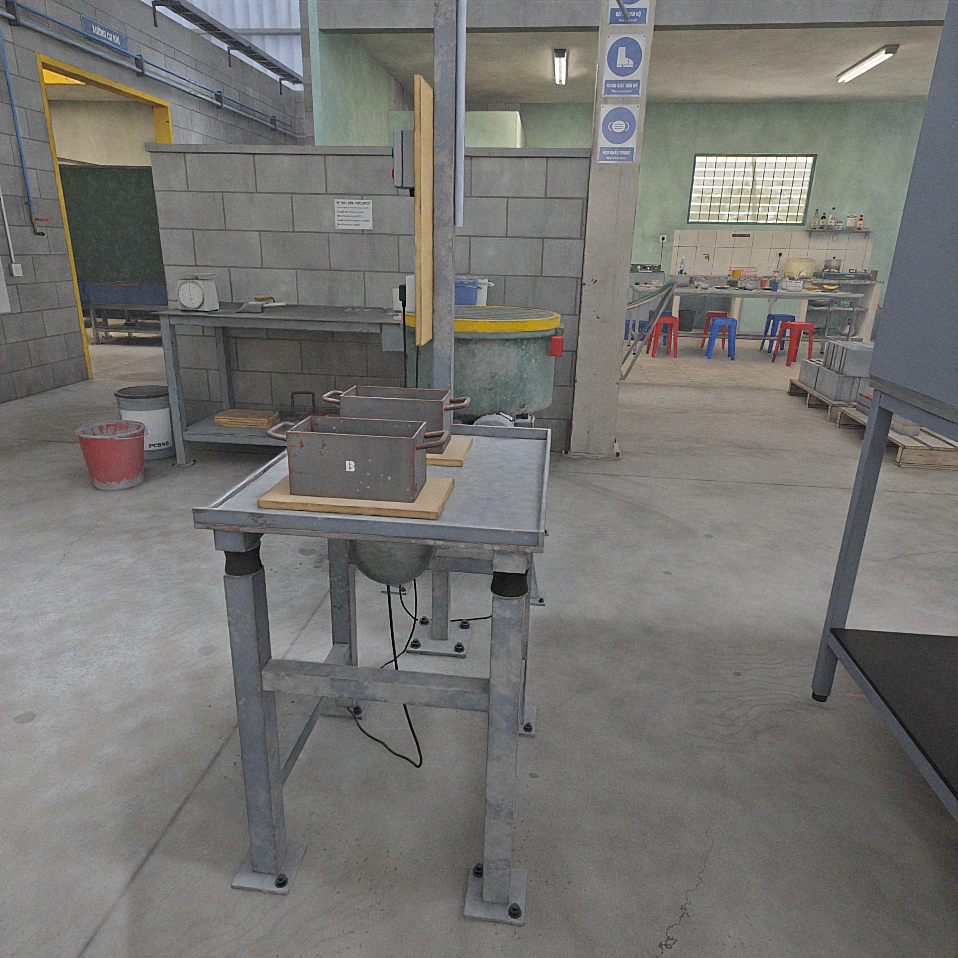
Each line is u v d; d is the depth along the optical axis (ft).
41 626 7.010
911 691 5.054
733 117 29.977
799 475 12.326
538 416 13.191
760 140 30.128
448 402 4.656
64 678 6.199
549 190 11.906
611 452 13.089
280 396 13.703
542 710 5.915
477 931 4.009
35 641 6.751
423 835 4.643
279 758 4.190
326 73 19.363
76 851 4.473
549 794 5.014
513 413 7.380
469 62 24.175
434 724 5.711
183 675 6.275
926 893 4.331
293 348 13.358
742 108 29.831
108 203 25.955
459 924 4.047
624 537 9.497
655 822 4.796
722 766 5.331
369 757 5.330
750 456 13.397
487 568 5.283
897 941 4.026
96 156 33.810
